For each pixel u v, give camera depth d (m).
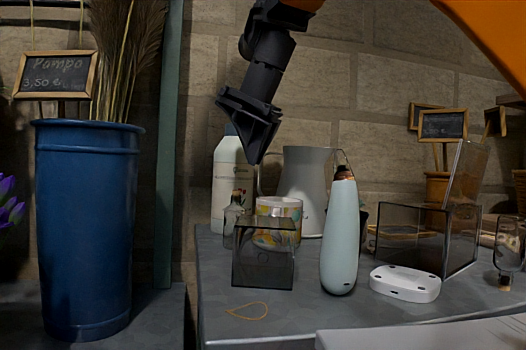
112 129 0.455
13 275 0.670
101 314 0.463
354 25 0.810
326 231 0.363
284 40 0.461
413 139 0.862
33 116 0.665
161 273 0.676
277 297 0.355
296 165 0.646
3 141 0.654
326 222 0.366
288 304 0.339
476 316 0.318
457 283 0.409
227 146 0.627
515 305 0.333
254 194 0.777
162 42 0.656
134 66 0.577
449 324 0.247
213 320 0.296
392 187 0.857
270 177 0.784
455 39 0.880
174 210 0.740
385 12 0.827
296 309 0.328
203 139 0.747
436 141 0.700
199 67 0.736
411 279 0.384
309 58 0.790
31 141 0.667
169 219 0.674
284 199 0.596
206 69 0.740
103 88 0.696
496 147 0.927
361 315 0.318
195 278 0.757
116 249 0.478
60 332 0.445
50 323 0.447
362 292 0.378
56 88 0.406
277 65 0.473
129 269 0.515
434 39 0.864
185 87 0.732
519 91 0.171
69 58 0.417
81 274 0.443
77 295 0.443
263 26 0.508
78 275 0.442
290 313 0.318
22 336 0.441
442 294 0.372
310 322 0.301
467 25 0.197
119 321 0.492
